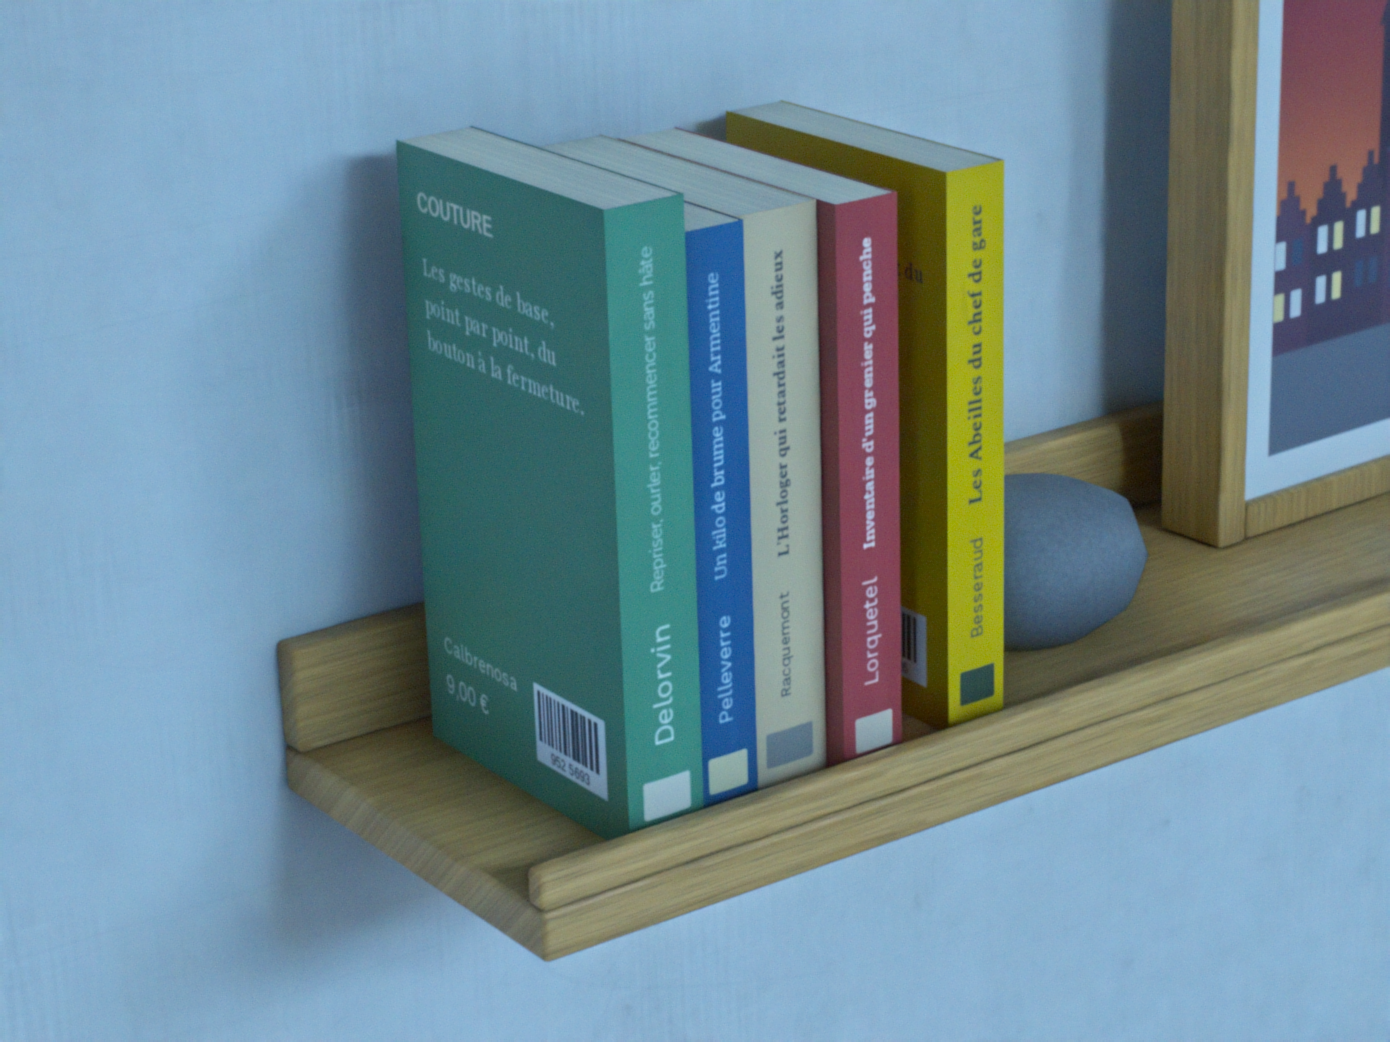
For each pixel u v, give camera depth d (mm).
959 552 979
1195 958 1287
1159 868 1260
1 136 897
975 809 979
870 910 1174
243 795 1002
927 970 1200
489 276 916
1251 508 1145
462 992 1073
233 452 967
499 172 903
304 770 997
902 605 1002
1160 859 1259
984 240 951
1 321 912
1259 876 1297
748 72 1042
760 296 908
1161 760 1245
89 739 964
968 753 971
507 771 974
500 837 938
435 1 967
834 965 1171
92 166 916
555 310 891
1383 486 1187
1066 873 1230
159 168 928
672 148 975
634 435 884
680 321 884
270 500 979
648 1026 1126
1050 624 1043
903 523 992
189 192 936
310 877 1025
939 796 968
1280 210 1119
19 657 943
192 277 944
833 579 947
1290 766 1290
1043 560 1035
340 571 1001
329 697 998
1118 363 1174
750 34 1038
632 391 880
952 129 1099
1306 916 1321
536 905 893
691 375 896
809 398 928
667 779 924
